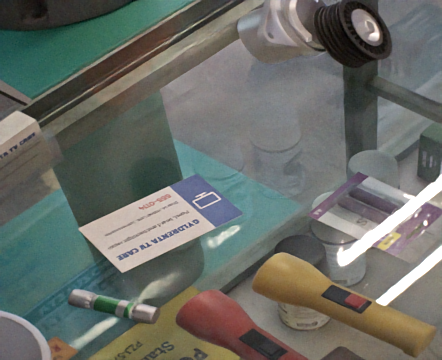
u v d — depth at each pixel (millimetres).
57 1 1081
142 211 749
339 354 634
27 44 1090
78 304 693
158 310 685
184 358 1045
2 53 1084
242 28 806
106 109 851
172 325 1072
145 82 864
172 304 1088
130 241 733
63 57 1072
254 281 960
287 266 954
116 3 1107
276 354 903
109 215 749
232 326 924
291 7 787
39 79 1054
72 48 1080
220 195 753
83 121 840
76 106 843
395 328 913
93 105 842
